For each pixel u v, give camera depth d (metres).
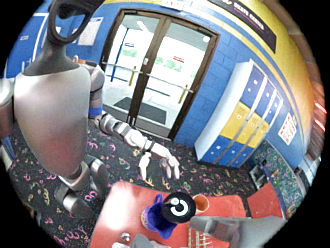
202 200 0.305
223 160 1.499
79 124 0.188
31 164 0.350
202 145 1.601
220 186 1.229
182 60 1.392
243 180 1.416
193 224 0.071
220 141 1.332
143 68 1.478
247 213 0.673
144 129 1.939
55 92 0.103
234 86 1.195
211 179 1.342
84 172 0.276
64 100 0.127
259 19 0.613
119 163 1.137
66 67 0.120
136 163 1.242
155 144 0.323
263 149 1.676
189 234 0.179
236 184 1.300
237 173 1.595
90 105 0.291
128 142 0.306
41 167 0.457
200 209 0.284
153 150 0.311
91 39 1.216
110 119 0.340
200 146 1.652
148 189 0.349
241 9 0.661
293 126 1.418
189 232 0.188
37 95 0.068
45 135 0.092
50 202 0.254
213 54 1.237
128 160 1.235
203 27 1.067
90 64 0.232
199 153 1.587
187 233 0.191
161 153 0.310
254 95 0.989
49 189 0.359
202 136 1.721
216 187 1.201
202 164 1.601
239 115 1.136
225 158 1.476
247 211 0.711
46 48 0.062
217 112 1.496
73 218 0.304
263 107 1.028
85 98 0.191
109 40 1.280
